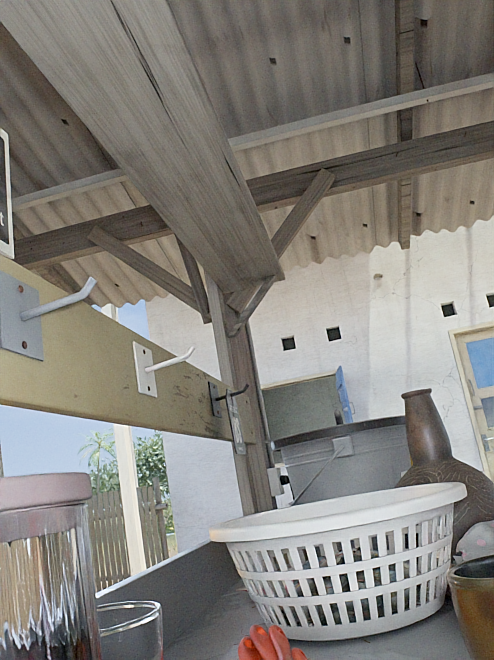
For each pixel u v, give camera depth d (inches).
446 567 22.40
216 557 34.67
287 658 16.69
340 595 20.52
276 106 73.56
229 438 44.51
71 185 71.69
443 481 30.03
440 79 72.01
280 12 62.41
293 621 21.49
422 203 92.52
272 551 28.28
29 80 65.91
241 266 53.17
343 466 36.37
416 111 76.33
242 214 42.91
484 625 13.50
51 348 19.82
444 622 20.87
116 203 84.82
